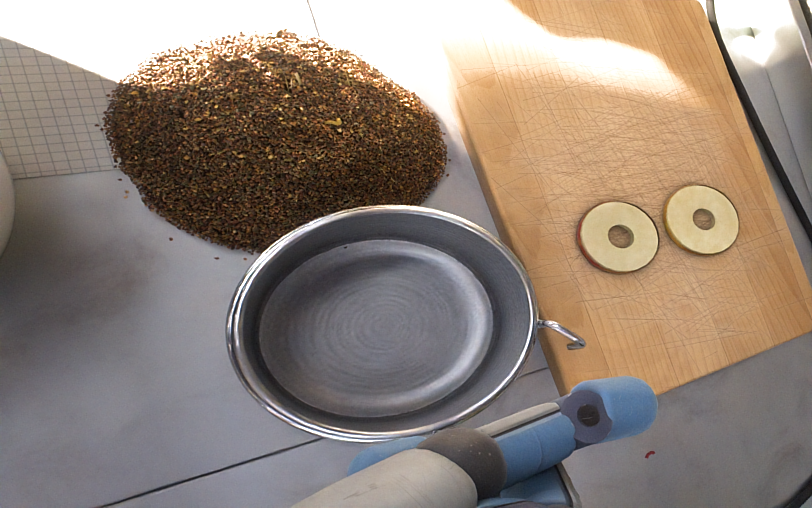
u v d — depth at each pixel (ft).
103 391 0.957
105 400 0.956
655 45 1.543
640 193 1.436
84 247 0.979
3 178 0.781
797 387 1.635
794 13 1.680
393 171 1.183
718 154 1.574
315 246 1.080
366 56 1.253
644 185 1.445
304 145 1.063
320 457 1.080
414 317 1.193
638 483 1.361
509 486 0.425
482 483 0.390
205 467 1.000
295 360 1.086
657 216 1.446
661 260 1.428
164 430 0.984
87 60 1.025
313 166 1.063
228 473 1.013
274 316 1.081
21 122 0.969
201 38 1.106
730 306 1.499
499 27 1.341
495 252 1.097
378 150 1.151
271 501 1.034
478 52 1.305
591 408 0.479
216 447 1.012
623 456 1.356
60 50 1.010
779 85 1.781
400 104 1.224
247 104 1.039
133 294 0.998
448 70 1.267
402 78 1.280
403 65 1.286
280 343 1.079
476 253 1.164
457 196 1.288
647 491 1.368
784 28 1.714
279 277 1.076
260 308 1.055
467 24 1.305
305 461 1.068
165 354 1.003
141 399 0.977
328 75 1.149
